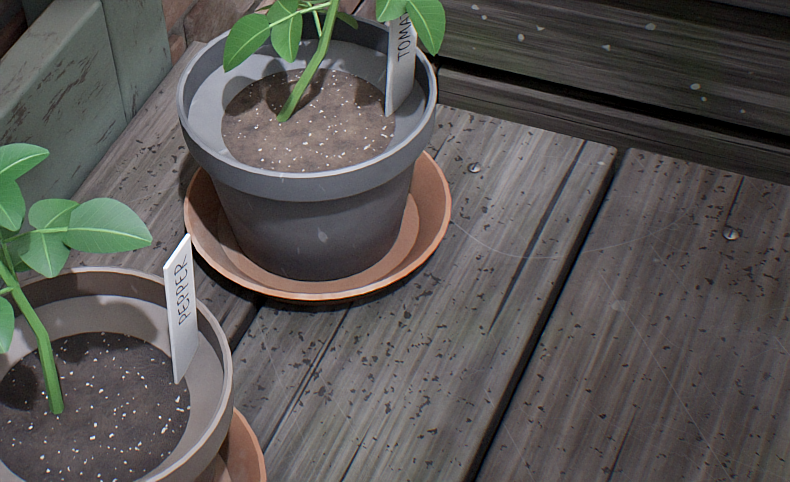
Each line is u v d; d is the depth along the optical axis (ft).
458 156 2.633
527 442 2.194
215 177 2.282
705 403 2.207
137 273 2.086
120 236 1.735
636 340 2.303
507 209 2.529
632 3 3.248
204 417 1.977
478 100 3.664
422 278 2.443
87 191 2.681
